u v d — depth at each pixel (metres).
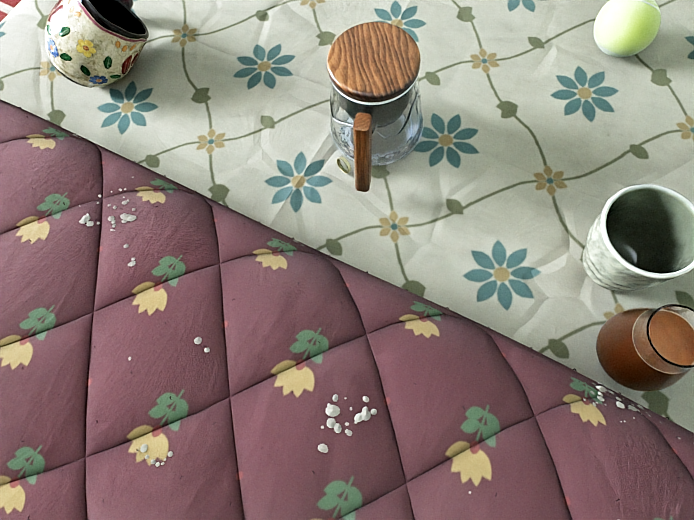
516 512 0.312
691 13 0.599
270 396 0.341
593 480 0.320
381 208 0.538
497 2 0.624
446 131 0.566
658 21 0.535
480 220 0.526
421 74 0.595
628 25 0.531
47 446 0.325
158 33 0.643
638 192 0.437
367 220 0.534
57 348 0.356
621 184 0.530
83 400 0.339
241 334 0.361
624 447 0.332
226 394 0.341
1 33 0.653
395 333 0.369
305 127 0.580
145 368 0.349
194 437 0.328
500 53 0.597
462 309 0.495
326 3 0.642
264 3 0.649
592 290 0.493
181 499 0.311
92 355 0.353
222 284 0.380
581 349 0.474
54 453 0.323
